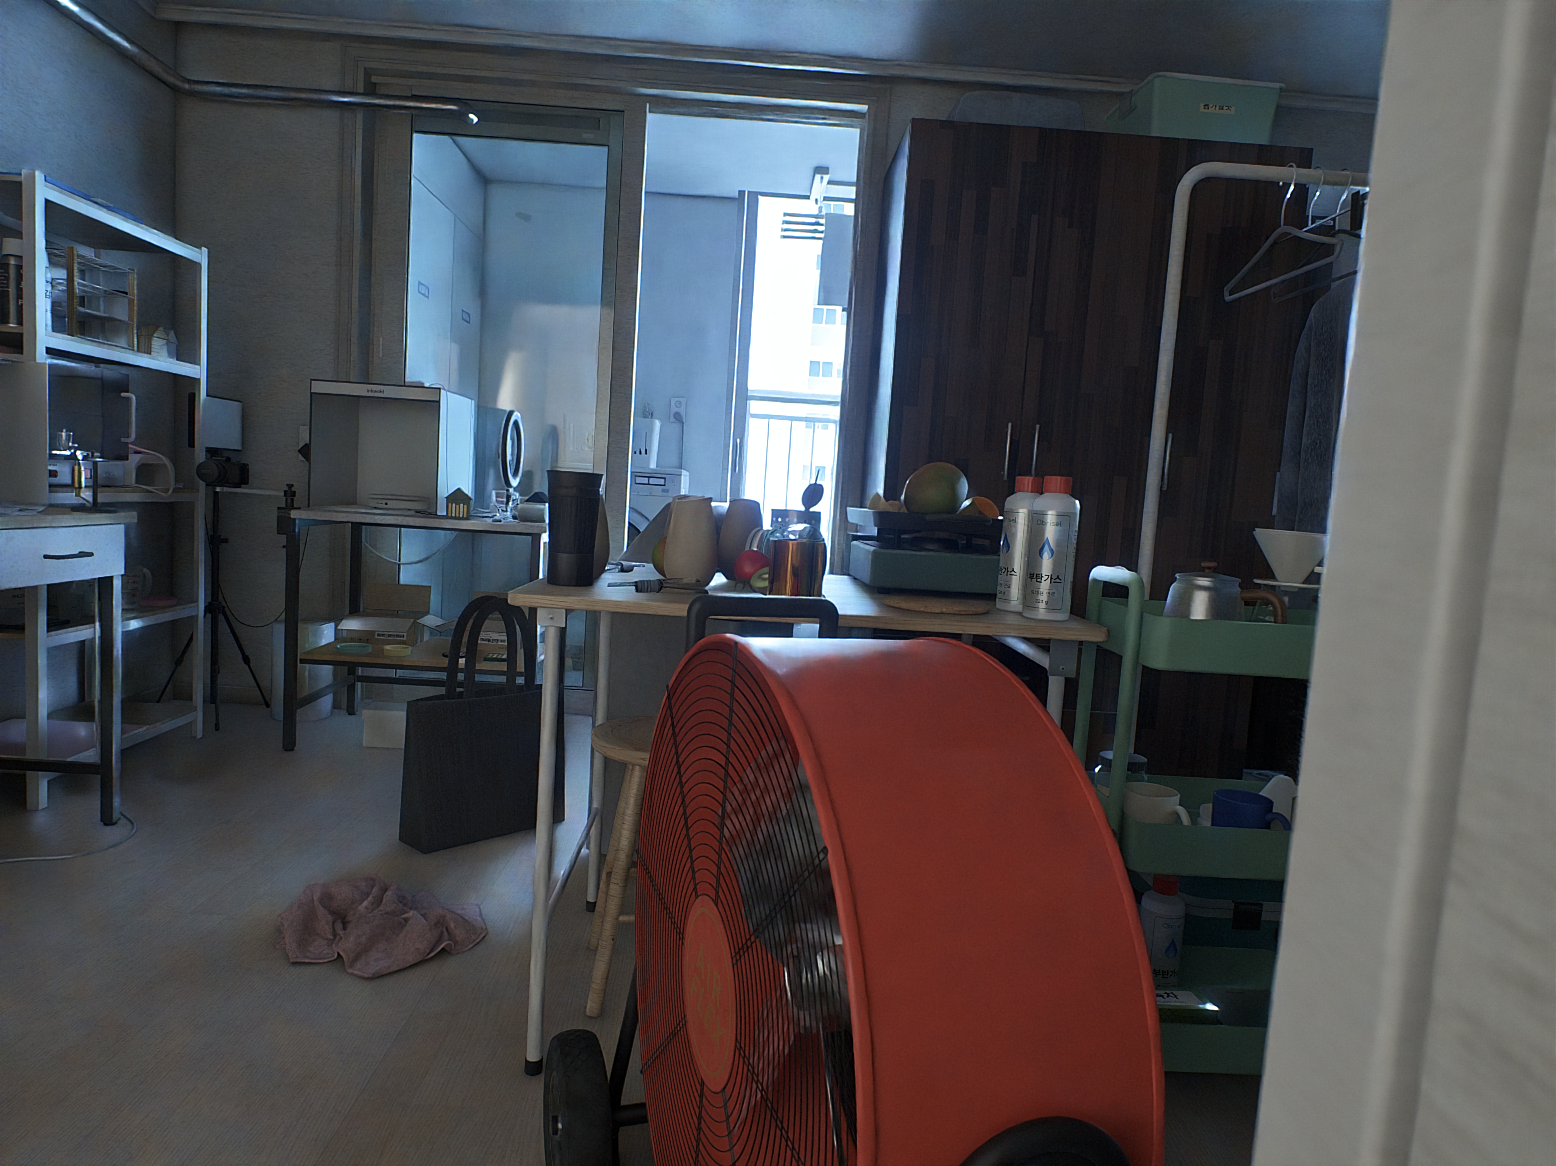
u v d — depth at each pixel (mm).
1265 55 3162
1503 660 147
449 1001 1703
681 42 3339
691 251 5095
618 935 1993
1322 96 3416
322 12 3290
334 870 2222
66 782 2692
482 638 3378
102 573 2264
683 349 5142
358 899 1942
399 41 3479
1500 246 160
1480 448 163
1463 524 164
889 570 1719
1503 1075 142
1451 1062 152
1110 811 1472
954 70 3393
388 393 3160
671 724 1080
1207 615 1486
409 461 3573
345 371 3575
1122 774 1463
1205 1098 1562
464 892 2151
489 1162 1310
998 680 874
